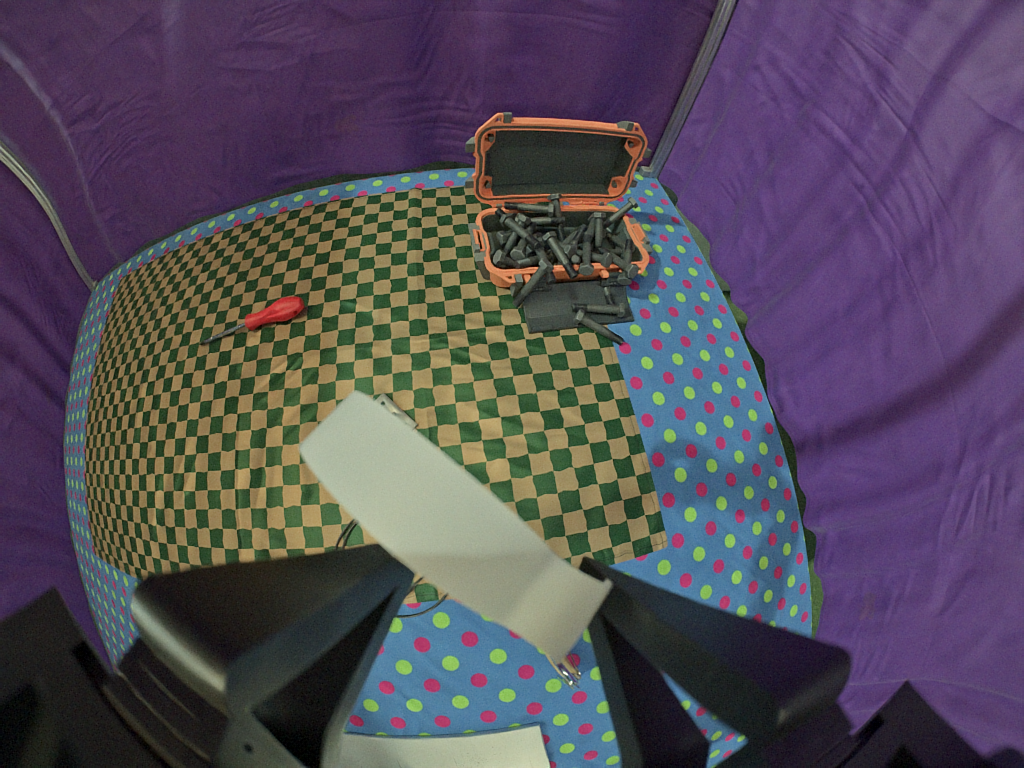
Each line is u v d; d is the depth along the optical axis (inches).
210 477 13.27
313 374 16.07
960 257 3.68
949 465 5.70
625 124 15.28
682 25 13.45
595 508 15.16
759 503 15.94
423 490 2.59
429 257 19.53
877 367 10.90
